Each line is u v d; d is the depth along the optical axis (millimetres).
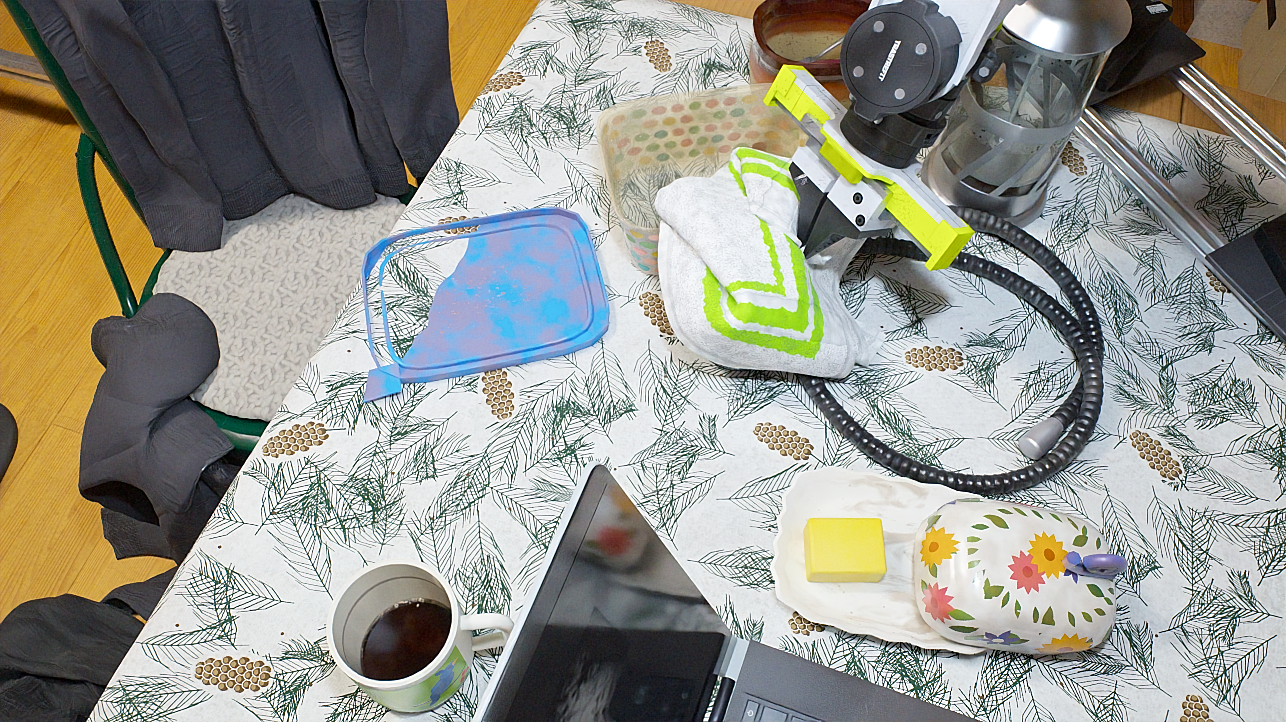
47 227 1810
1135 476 740
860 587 689
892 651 672
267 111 1081
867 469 742
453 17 2108
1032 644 632
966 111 790
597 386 777
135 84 1005
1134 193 884
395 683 578
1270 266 810
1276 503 726
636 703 552
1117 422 763
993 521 636
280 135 1108
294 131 1115
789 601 669
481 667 664
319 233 1199
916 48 558
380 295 813
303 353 1106
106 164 1117
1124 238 857
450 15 2112
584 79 950
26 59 1732
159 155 1091
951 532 640
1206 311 818
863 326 803
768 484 735
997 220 837
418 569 622
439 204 863
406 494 729
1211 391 779
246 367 1096
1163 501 729
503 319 806
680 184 742
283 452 740
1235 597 690
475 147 899
